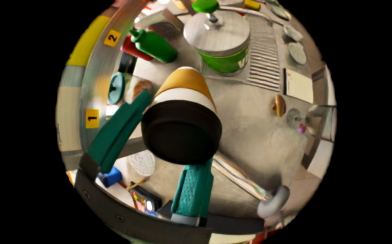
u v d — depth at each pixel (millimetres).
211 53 178
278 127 268
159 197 404
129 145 197
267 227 873
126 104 69
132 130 67
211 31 164
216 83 322
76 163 77
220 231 226
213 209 330
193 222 65
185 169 119
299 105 241
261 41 262
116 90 279
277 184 260
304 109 233
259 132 287
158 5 1548
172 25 303
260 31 257
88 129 95
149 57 372
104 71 104
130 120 68
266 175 277
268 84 267
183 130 82
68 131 65
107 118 315
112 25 79
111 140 52
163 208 319
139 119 75
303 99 224
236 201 305
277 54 248
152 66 393
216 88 323
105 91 114
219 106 321
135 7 91
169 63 369
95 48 75
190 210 71
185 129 81
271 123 276
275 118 271
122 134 60
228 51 167
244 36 149
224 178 319
